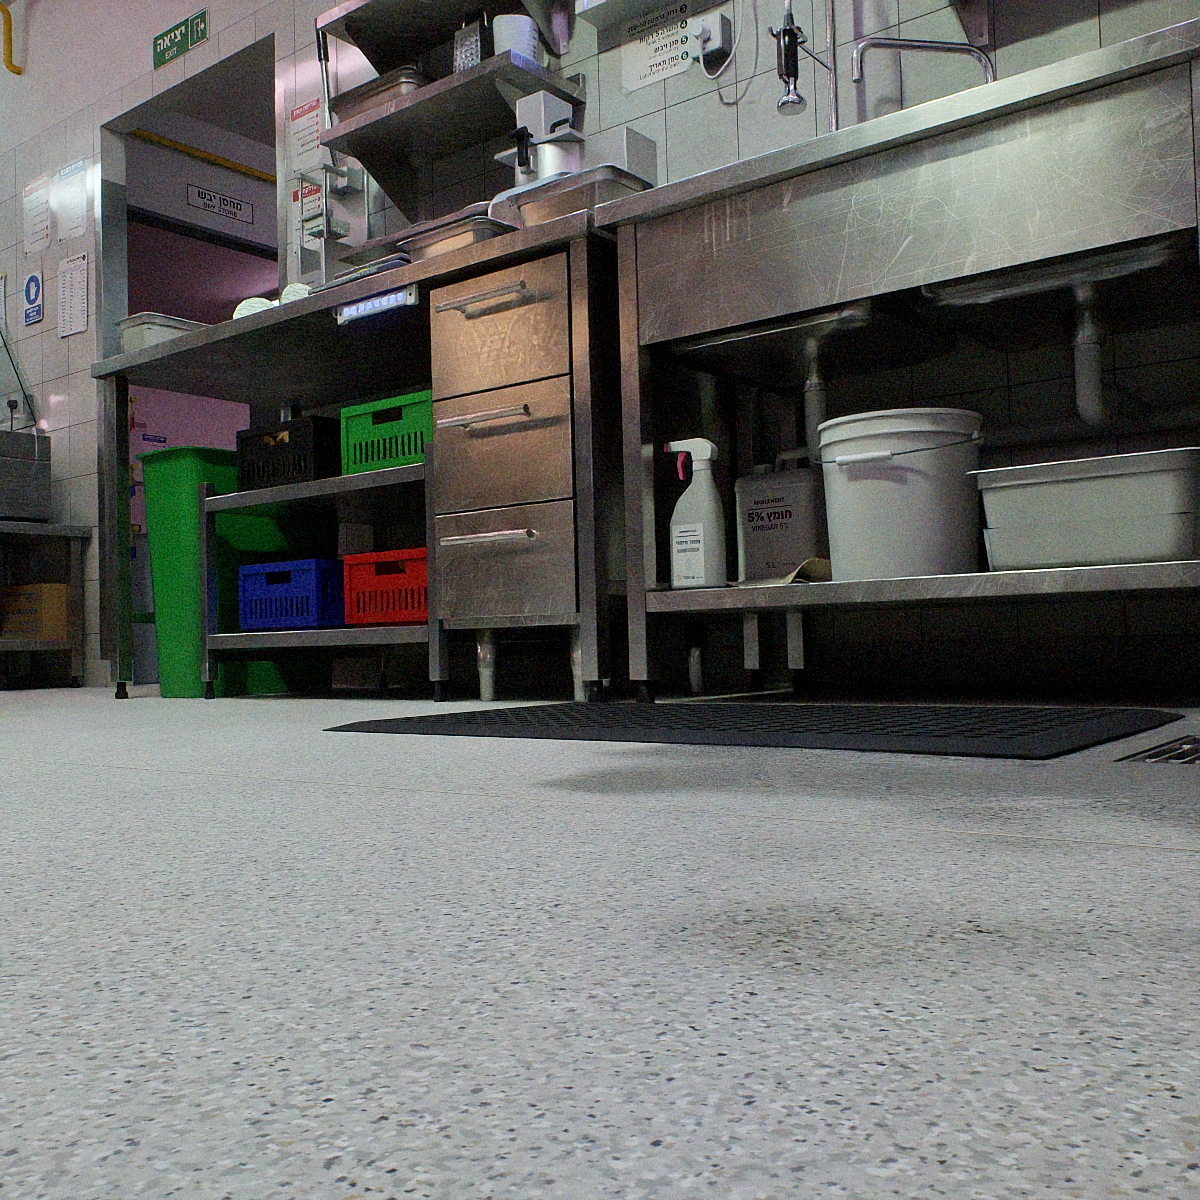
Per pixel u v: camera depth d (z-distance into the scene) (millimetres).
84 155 4545
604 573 2202
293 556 3287
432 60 3387
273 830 758
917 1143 266
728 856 624
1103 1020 346
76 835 760
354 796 923
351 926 489
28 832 779
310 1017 369
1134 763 1034
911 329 2058
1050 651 2313
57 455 4644
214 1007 382
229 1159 267
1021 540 1732
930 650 2461
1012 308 1856
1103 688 2244
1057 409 2314
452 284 2421
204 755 1333
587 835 704
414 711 2136
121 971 429
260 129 5692
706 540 2108
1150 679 2202
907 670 2492
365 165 3262
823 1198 241
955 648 2429
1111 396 1956
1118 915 472
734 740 1279
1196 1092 290
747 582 2180
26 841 741
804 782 932
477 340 2376
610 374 2327
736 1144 268
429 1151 269
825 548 2309
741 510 2375
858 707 1696
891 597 1827
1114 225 1637
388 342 2922
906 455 1856
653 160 2594
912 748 1151
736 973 405
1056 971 397
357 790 961
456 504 2407
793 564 2292
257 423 6338
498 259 2317
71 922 511
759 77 2730
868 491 1881
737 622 2750
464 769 1103
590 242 2213
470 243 2404
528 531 2224
